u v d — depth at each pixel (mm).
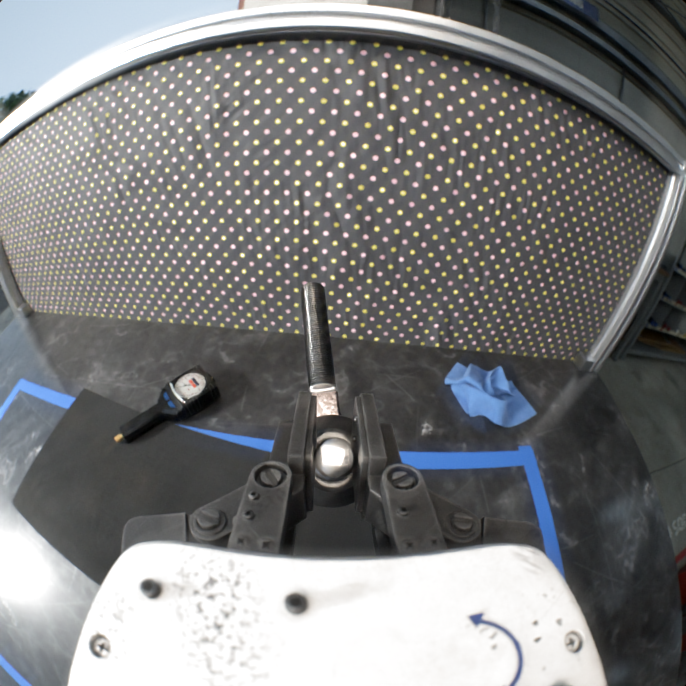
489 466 400
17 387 385
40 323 554
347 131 356
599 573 234
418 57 271
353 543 309
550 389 535
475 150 355
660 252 360
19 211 380
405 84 302
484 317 554
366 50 270
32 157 304
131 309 580
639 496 319
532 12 729
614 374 1667
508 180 378
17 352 459
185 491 332
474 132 337
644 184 309
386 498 71
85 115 285
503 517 334
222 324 599
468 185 394
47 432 339
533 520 326
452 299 533
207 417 431
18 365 430
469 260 478
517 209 407
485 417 475
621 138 271
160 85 284
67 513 252
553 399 513
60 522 237
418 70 285
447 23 205
